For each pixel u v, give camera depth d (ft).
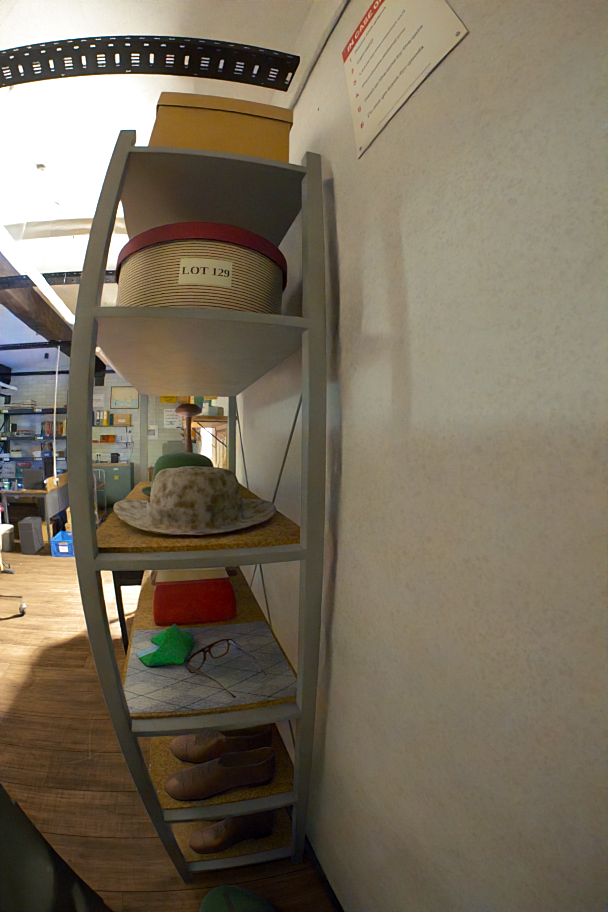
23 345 12.067
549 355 0.691
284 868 1.939
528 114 0.520
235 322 1.639
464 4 0.452
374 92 1.174
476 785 0.729
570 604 0.614
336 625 1.893
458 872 0.607
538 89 0.445
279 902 1.494
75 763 3.013
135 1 1.389
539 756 0.563
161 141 1.538
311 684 1.861
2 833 0.702
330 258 1.919
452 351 1.040
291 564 2.712
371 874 1.109
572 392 0.638
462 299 0.967
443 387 1.096
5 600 7.188
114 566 1.498
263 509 2.460
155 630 2.728
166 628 2.792
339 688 1.811
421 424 1.220
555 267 0.624
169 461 3.074
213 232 1.642
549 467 0.711
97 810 2.353
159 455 23.633
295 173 1.691
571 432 0.648
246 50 1.962
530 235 0.671
